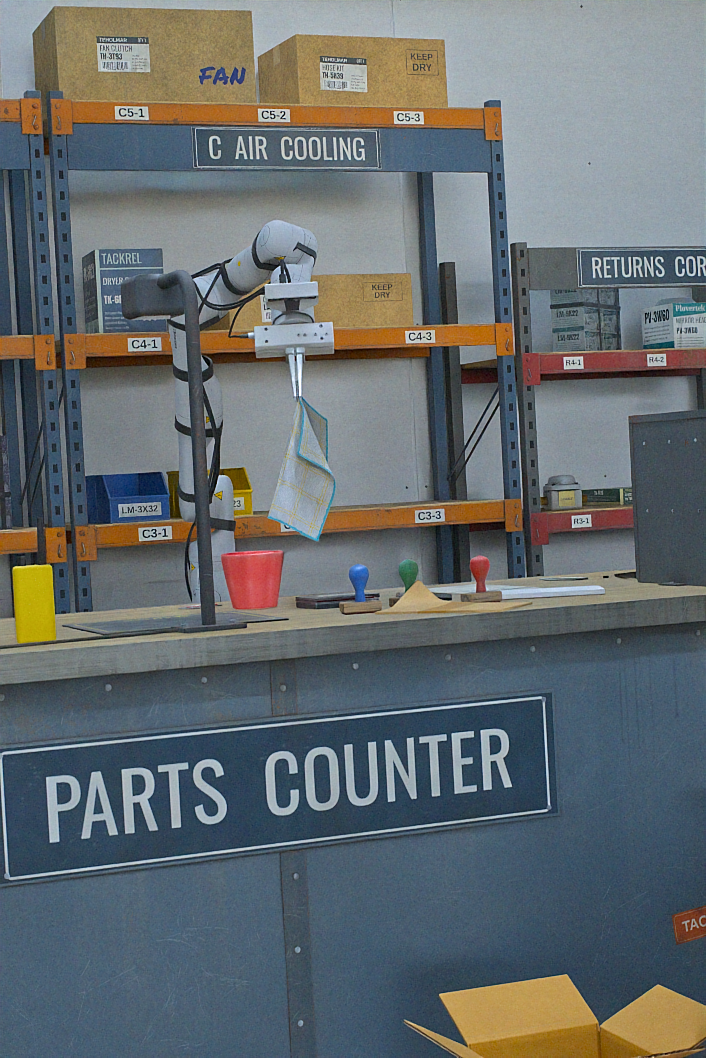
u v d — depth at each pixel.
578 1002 2.793
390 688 3.070
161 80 4.977
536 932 3.165
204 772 2.955
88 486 5.056
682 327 5.582
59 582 4.823
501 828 3.142
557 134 5.898
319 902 3.027
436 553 5.756
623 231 5.982
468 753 3.116
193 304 3.039
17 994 2.855
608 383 5.964
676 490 3.489
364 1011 3.056
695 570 3.447
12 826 2.848
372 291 5.199
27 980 2.861
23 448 5.306
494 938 3.138
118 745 2.906
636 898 3.233
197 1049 2.956
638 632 3.233
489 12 5.814
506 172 5.836
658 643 3.247
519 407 5.313
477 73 5.800
